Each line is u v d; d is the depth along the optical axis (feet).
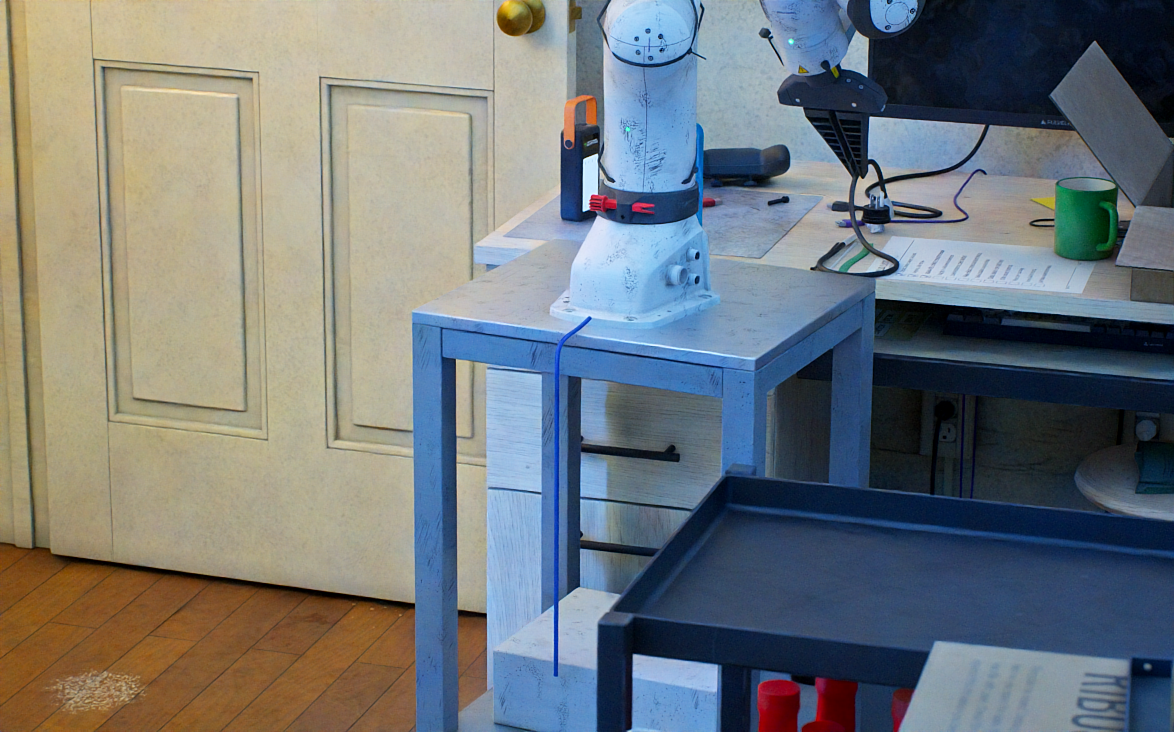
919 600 9.116
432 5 15.152
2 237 16.471
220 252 15.952
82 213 16.144
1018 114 14.335
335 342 15.895
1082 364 13.199
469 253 15.477
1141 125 13.499
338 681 15.208
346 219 15.679
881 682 8.516
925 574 9.320
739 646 8.616
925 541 9.593
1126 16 14.057
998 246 13.641
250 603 16.200
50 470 16.650
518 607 14.112
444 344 12.260
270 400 16.070
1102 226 13.359
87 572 16.624
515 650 12.809
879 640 8.817
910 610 9.039
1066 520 9.548
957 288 13.016
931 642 8.804
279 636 15.764
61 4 15.847
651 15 11.791
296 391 16.002
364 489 16.027
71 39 15.883
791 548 9.530
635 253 12.127
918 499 9.678
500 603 14.135
